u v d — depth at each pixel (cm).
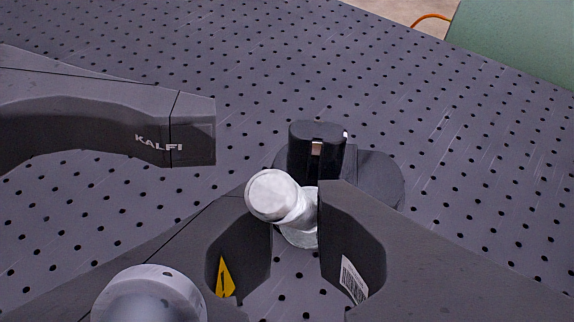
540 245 38.1
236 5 65.9
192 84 52.0
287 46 58.5
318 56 57.2
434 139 47.0
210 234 9.6
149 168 42.5
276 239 37.5
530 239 38.5
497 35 111.5
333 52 58.0
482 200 41.4
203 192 40.7
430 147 46.1
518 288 7.1
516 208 40.9
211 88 51.6
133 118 13.3
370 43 59.9
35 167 42.0
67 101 13.1
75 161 42.7
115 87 13.5
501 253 37.4
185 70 53.9
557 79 108.1
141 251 8.8
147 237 37.1
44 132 13.6
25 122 13.1
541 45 106.7
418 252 8.6
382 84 53.5
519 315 6.4
